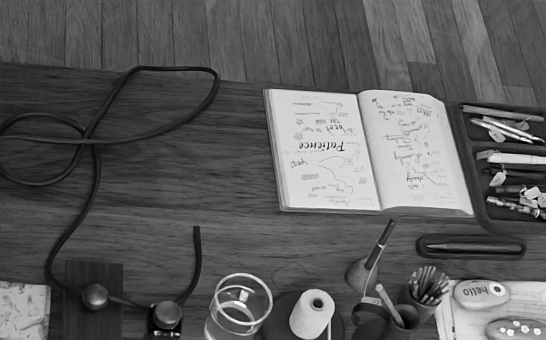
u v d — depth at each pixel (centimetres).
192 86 144.8
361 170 142.2
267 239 133.0
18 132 133.6
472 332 131.4
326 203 137.6
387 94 149.9
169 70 148.9
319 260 132.9
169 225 130.8
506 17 287.1
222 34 258.4
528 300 136.5
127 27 252.4
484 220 141.4
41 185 129.3
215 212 133.5
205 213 133.1
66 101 138.3
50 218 127.4
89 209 129.0
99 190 131.4
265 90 147.2
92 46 246.5
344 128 145.9
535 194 145.7
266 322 123.6
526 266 140.1
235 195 135.8
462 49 275.3
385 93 149.9
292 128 143.7
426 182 142.1
